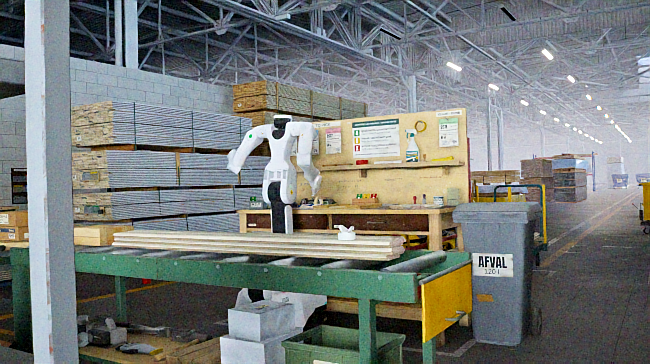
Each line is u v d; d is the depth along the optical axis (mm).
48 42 668
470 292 2203
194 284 6363
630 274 6093
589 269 6543
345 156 4720
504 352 3496
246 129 9952
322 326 2448
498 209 3584
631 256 7469
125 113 7727
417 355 3505
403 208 3826
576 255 7777
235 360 2321
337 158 4761
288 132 3973
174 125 8534
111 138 7564
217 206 9223
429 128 4332
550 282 5816
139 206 7849
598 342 3616
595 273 6252
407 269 1944
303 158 3721
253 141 4103
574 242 9362
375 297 1828
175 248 2575
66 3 690
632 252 7860
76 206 7871
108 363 2644
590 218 14758
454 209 3752
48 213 664
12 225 3284
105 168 7757
